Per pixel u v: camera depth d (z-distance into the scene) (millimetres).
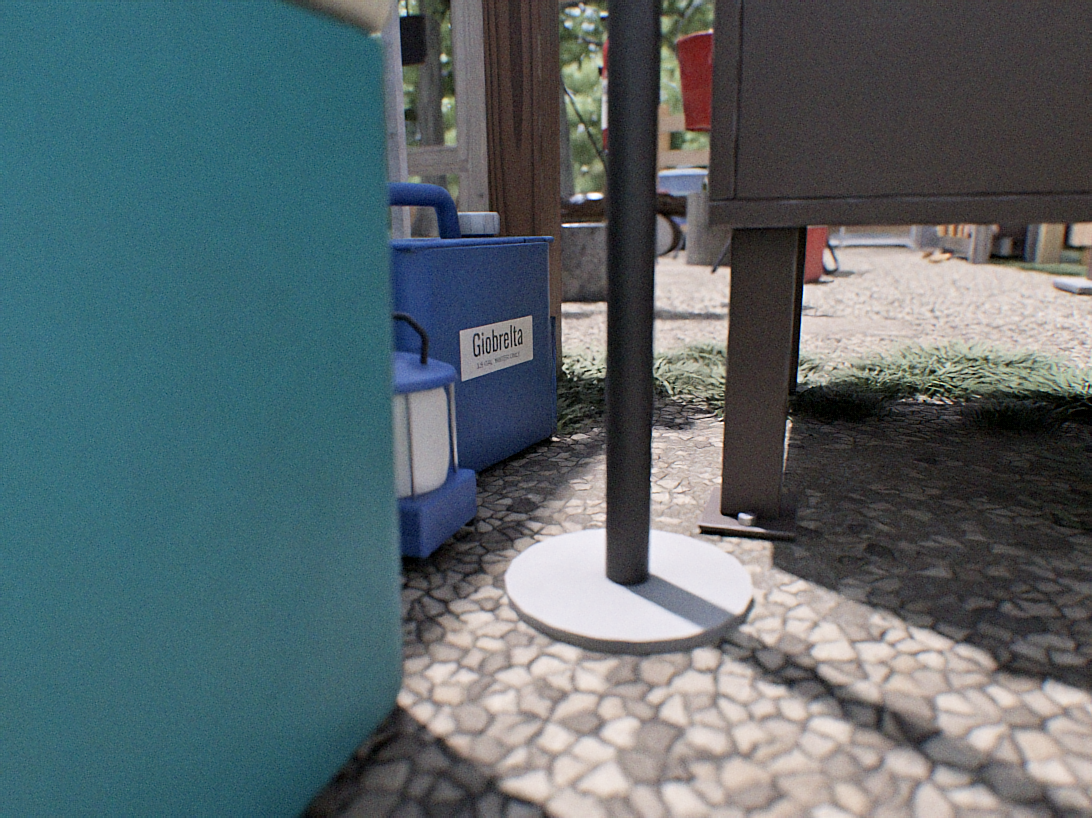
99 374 212
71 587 209
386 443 364
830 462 822
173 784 252
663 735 399
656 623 490
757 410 631
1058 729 396
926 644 478
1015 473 781
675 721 410
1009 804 346
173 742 250
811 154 541
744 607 508
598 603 517
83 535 211
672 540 617
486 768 377
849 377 1179
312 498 312
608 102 474
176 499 243
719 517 658
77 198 200
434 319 707
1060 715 407
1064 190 495
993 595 535
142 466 229
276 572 294
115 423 218
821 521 666
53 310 197
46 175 192
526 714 419
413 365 586
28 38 184
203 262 244
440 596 554
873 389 1138
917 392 1167
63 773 212
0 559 189
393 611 386
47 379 197
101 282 210
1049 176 496
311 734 326
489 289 780
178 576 246
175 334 236
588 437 957
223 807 276
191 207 237
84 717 217
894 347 1431
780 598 536
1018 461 819
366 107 322
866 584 552
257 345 272
